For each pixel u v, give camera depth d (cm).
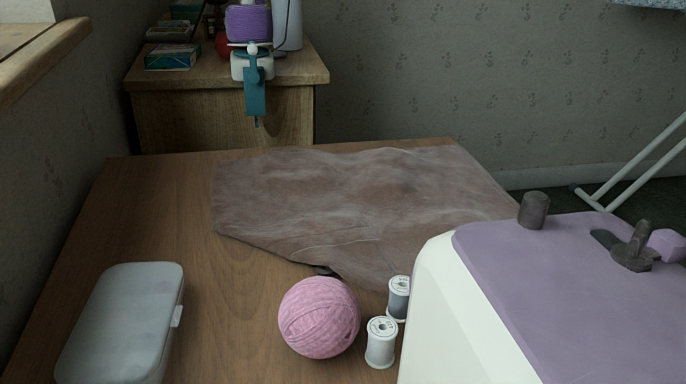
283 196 66.5
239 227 58.3
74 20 65.5
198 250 55.8
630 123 215.2
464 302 17.4
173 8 132.4
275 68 99.8
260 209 63.5
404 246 57.3
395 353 43.7
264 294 49.8
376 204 65.3
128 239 57.2
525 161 214.0
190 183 69.3
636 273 17.7
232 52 94.9
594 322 15.5
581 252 18.7
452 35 176.0
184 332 45.0
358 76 176.8
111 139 87.0
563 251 18.7
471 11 172.8
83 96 73.4
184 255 55.0
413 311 22.6
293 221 60.2
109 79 88.8
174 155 76.8
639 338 14.9
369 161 74.6
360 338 45.1
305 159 74.5
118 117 93.1
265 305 48.5
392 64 177.1
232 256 55.1
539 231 19.9
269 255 55.5
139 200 64.9
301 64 103.0
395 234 58.8
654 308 16.1
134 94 93.3
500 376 14.9
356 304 42.0
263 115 101.1
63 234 61.4
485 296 17.0
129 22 109.1
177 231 59.0
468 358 16.9
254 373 41.3
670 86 209.0
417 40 174.3
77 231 58.3
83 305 47.6
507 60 186.0
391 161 73.4
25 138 52.9
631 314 15.8
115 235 57.8
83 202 69.7
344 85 177.5
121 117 95.3
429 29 173.0
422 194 67.9
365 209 64.3
